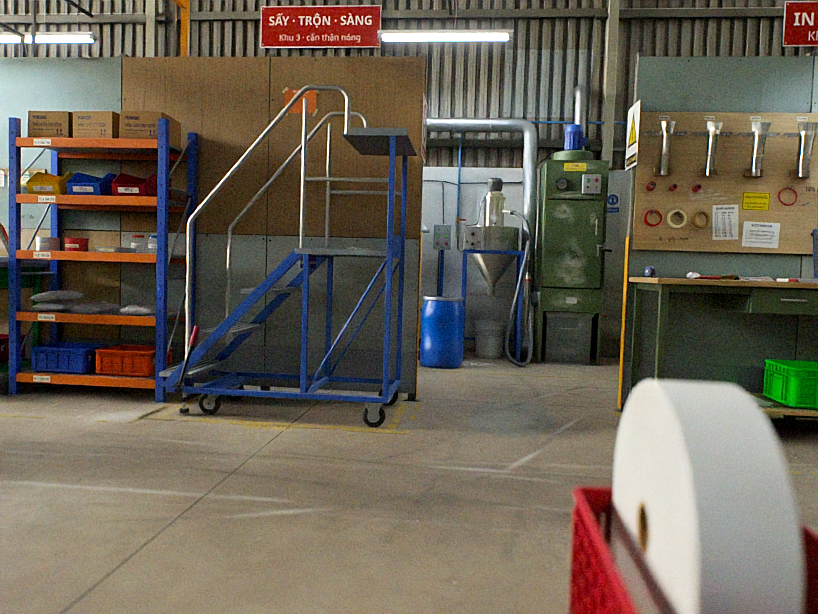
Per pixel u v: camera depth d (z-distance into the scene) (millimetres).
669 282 3412
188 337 3578
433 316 5663
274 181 4252
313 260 3913
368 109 4167
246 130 4255
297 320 4282
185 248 4336
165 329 3937
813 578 1182
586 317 6242
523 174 6605
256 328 3963
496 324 6372
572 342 6271
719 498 922
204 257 4325
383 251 3442
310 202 4235
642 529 1189
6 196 4447
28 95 4396
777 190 3923
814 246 3712
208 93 4269
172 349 4379
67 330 4449
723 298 3763
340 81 4177
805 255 3939
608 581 1059
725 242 3967
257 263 4290
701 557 898
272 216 4265
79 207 4352
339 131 4193
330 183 4215
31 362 4057
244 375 4155
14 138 3952
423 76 4122
